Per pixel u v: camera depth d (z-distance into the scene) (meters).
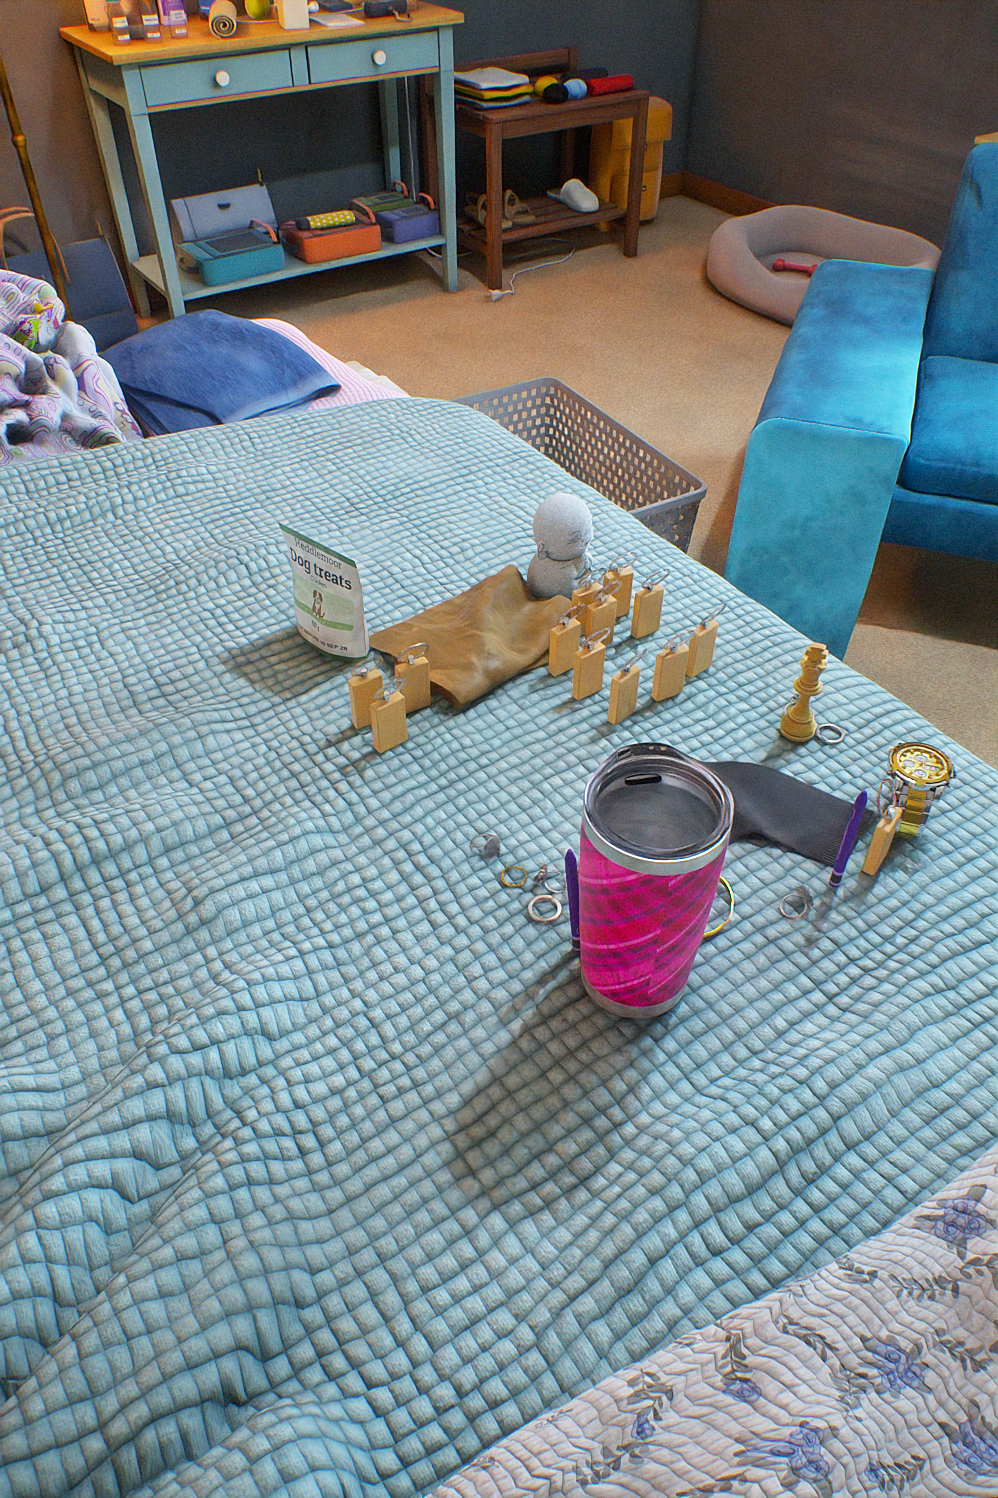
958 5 3.054
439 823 0.856
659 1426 0.524
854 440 1.730
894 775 0.820
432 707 0.960
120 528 1.185
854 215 3.612
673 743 0.927
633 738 0.929
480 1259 0.610
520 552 1.148
